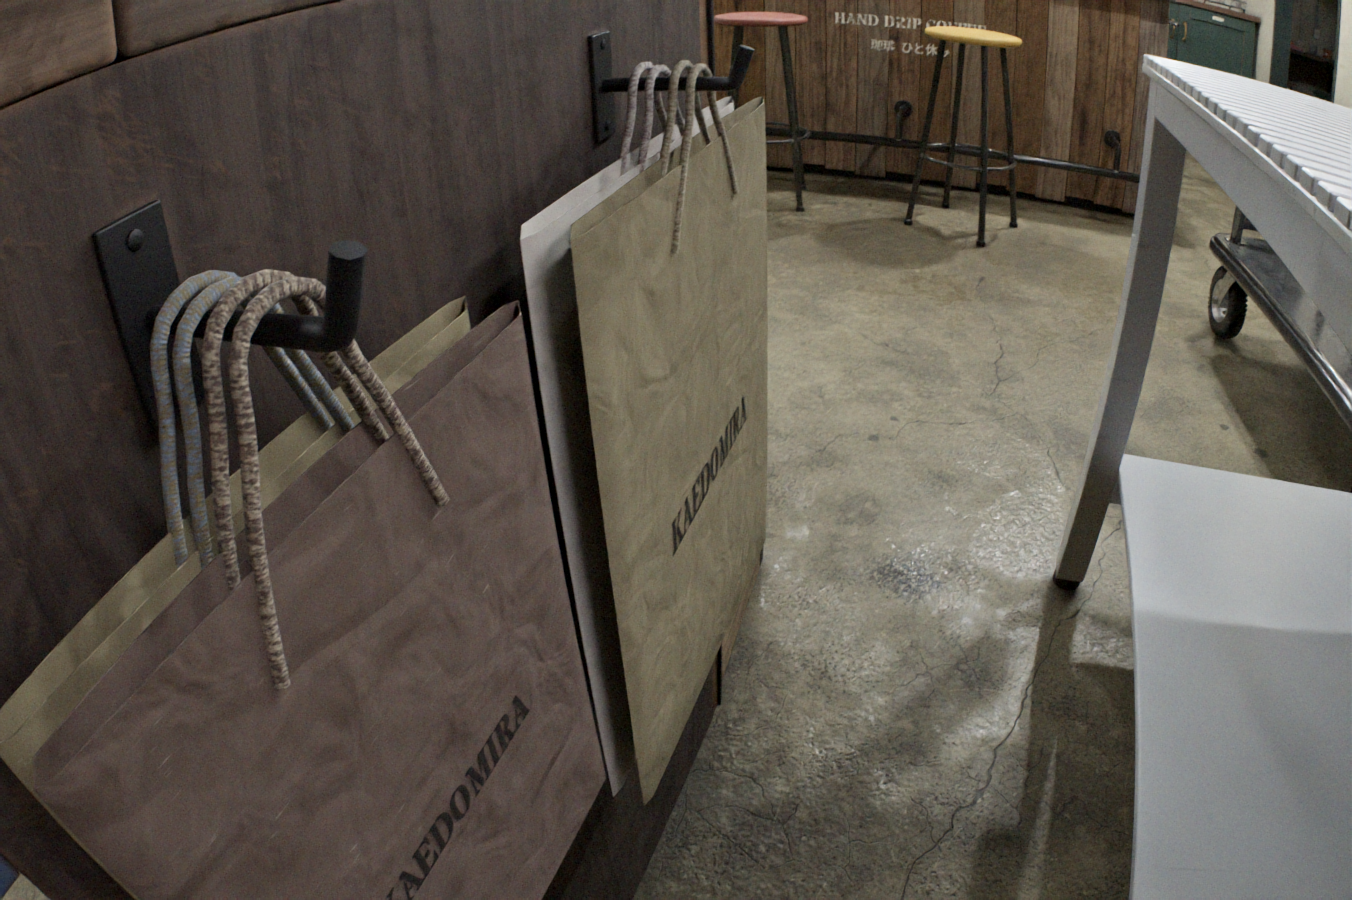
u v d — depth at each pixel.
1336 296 0.331
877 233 2.551
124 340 0.181
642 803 0.724
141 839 0.134
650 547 0.441
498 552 0.284
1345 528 0.894
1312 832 0.530
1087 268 2.311
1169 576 0.871
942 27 2.329
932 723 1.004
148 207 0.180
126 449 0.189
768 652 1.135
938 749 0.966
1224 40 3.507
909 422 1.621
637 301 0.376
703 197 0.441
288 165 0.232
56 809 0.115
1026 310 2.055
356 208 0.268
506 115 0.349
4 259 0.141
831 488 1.452
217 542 0.184
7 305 0.145
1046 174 2.798
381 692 0.223
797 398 1.714
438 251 0.321
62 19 0.139
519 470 0.292
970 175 2.911
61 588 0.168
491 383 0.266
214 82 0.195
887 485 1.451
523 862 0.326
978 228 2.442
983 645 1.113
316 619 0.193
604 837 0.630
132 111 0.170
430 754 0.252
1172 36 3.604
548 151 0.391
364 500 0.208
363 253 0.155
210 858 0.155
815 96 2.961
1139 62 2.442
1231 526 0.933
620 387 0.372
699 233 0.444
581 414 0.390
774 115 3.056
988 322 1.996
